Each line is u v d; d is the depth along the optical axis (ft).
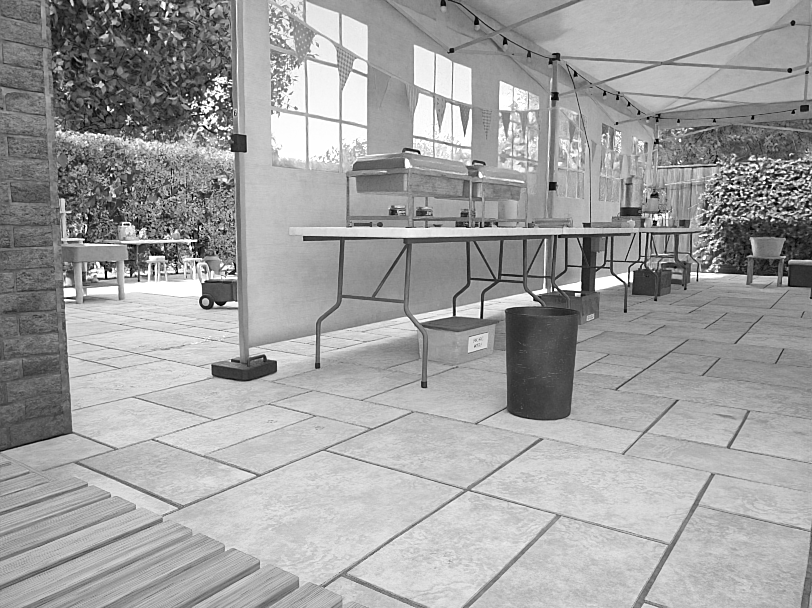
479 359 12.063
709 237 34.481
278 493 5.996
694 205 34.909
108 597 2.433
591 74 23.366
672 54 22.908
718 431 7.857
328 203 12.338
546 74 20.235
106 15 38.029
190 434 7.661
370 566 4.717
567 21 17.998
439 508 5.731
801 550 4.955
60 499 3.298
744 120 28.890
